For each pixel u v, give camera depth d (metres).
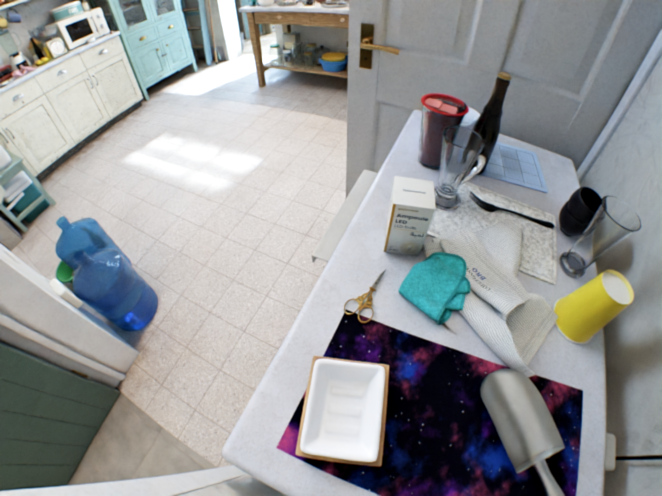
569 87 0.654
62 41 1.845
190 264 1.502
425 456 0.304
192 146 2.224
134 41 2.443
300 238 1.615
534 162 0.677
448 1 0.630
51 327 0.735
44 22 1.805
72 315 0.809
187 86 3.095
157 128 2.466
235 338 1.253
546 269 0.470
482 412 0.333
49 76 1.770
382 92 0.917
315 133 2.282
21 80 1.566
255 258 1.531
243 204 1.784
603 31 0.512
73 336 0.824
